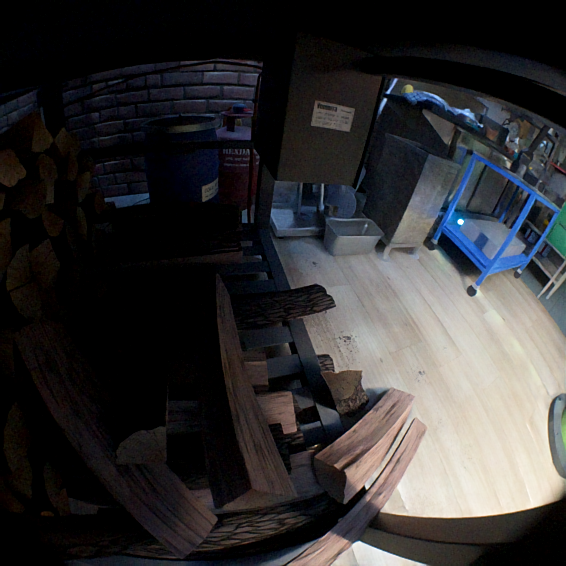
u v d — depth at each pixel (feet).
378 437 1.277
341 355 2.647
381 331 2.967
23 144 0.823
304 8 0.760
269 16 0.943
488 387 2.278
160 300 1.671
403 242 4.080
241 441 0.685
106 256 2.405
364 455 1.065
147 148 2.256
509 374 2.406
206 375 1.087
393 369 2.537
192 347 1.712
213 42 1.643
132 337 2.413
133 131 4.028
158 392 0.818
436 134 3.541
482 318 3.323
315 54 0.799
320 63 0.833
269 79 1.154
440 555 0.288
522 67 0.242
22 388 0.726
